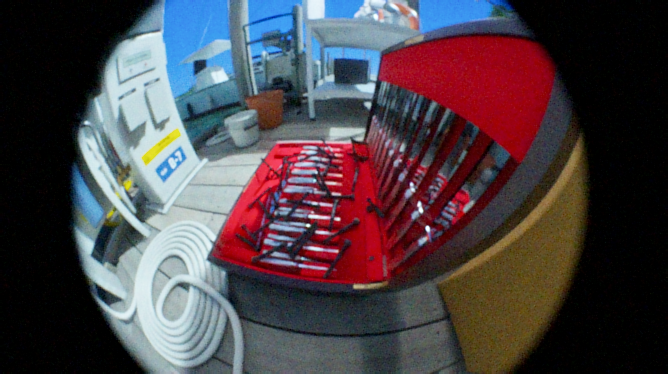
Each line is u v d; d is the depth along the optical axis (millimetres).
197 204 455
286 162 451
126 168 222
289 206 342
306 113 1179
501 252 118
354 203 312
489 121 52
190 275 248
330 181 394
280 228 274
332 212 298
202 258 296
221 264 205
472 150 92
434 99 112
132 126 172
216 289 241
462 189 88
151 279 192
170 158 433
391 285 154
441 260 86
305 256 247
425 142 173
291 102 1594
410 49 139
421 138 151
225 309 203
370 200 298
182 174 523
